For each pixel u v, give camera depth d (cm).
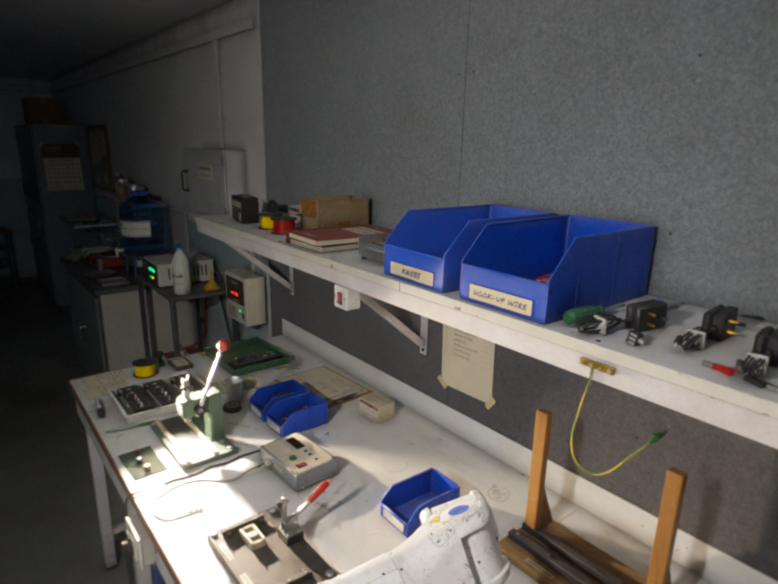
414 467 157.4
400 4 166.0
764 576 109.6
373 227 180.7
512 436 157.4
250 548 121.5
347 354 219.2
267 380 212.0
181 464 153.5
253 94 248.8
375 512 138.0
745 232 103.3
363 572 67.2
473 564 70.1
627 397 127.4
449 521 71.1
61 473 292.5
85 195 535.6
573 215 129.2
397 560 68.4
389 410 183.2
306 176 223.8
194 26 288.7
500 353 156.1
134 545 133.3
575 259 99.1
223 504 139.7
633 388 85.3
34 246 609.4
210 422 164.2
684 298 113.9
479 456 163.7
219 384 207.5
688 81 107.0
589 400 135.5
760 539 109.6
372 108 184.0
